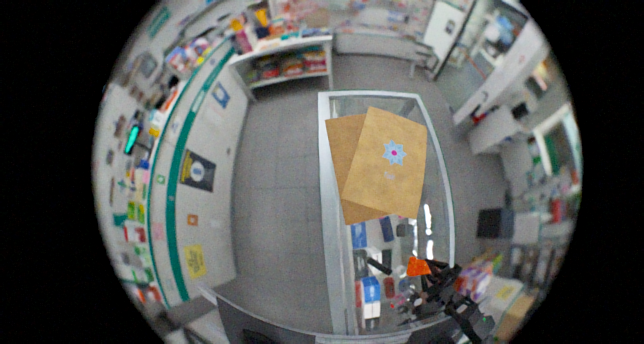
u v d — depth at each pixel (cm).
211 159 101.3
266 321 23.9
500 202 124.5
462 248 112.3
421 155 41.9
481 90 96.6
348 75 189.2
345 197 38.2
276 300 100.8
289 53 164.9
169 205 47.8
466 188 135.4
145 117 68.9
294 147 153.0
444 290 17.8
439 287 19.6
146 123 74.4
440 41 132.1
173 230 46.0
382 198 38.1
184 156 67.2
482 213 116.6
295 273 113.1
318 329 88.3
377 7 127.3
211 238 84.9
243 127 159.1
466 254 108.8
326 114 47.8
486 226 101.8
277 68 138.7
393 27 156.4
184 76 53.1
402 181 39.3
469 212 125.7
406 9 119.7
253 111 171.7
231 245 110.7
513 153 115.1
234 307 22.3
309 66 138.7
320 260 118.1
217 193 106.5
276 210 132.7
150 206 30.1
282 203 134.9
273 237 124.3
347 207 37.6
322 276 112.7
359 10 131.9
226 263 93.0
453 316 11.0
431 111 170.0
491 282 63.5
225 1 63.1
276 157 149.8
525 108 44.8
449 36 107.5
